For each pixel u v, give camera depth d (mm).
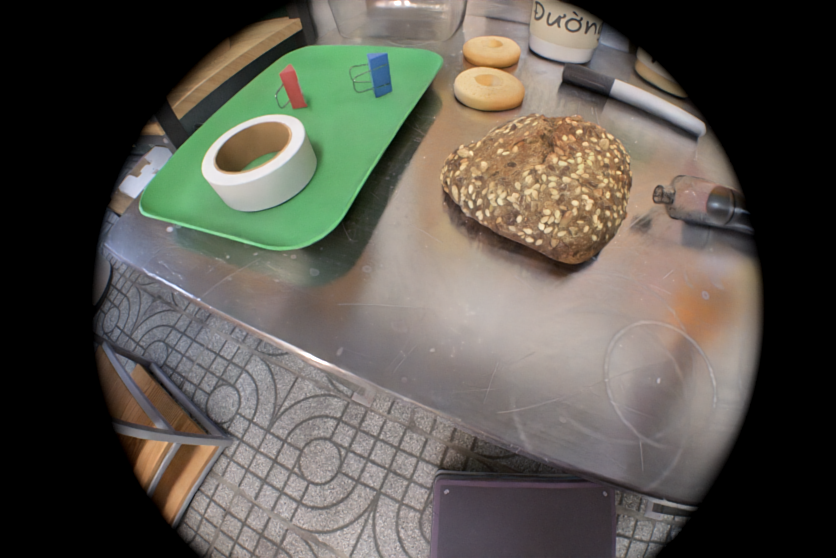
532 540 536
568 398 129
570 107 226
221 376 953
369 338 145
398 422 876
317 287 159
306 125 221
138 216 194
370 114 223
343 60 261
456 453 833
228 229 171
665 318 143
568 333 142
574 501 562
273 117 187
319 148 207
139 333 1035
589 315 146
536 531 543
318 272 163
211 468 824
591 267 158
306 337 146
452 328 146
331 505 781
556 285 154
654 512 722
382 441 854
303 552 727
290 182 176
